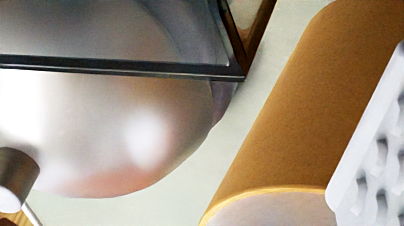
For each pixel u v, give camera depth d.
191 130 0.251
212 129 0.298
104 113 0.235
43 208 0.372
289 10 0.249
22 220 2.391
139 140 0.242
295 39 0.256
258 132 0.195
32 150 0.241
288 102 0.195
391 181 0.075
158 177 0.260
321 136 0.181
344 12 0.209
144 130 0.240
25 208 0.376
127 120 0.237
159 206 0.343
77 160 0.242
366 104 0.185
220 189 0.191
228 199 0.183
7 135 0.240
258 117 0.204
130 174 0.251
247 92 0.279
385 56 0.194
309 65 0.201
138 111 0.237
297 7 0.247
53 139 0.238
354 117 0.183
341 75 0.192
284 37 0.257
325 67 0.197
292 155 0.180
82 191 0.257
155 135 0.243
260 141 0.191
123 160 0.245
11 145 0.242
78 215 0.367
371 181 0.080
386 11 0.203
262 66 0.269
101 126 0.237
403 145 0.076
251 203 0.178
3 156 0.241
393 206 0.075
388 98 0.080
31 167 0.242
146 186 0.264
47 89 0.232
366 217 0.078
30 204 0.373
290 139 0.184
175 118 0.244
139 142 0.242
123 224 0.361
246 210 0.178
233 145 0.301
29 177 0.241
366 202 0.081
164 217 0.347
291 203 0.173
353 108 0.184
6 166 0.239
